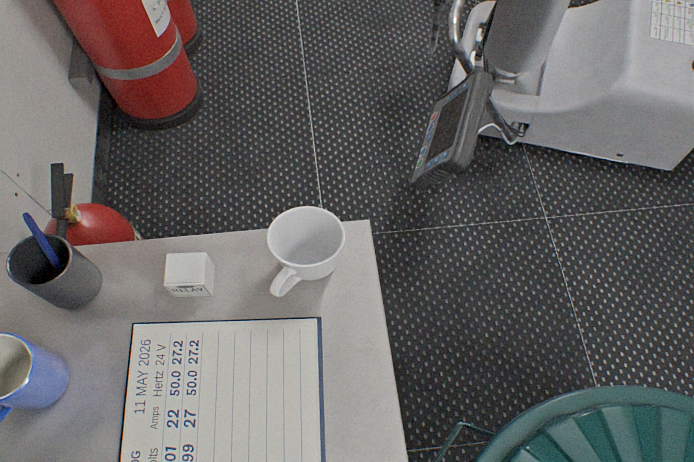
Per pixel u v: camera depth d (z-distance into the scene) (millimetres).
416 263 1626
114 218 1188
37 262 752
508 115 1669
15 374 724
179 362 724
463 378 1483
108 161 1785
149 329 743
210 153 1794
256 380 714
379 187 1735
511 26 1428
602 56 1588
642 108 1508
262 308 768
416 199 1716
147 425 690
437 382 1479
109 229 1165
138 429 688
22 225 1233
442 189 1730
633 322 1544
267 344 734
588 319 1549
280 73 1932
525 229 1669
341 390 720
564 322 1546
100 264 798
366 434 696
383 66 1942
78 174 1562
